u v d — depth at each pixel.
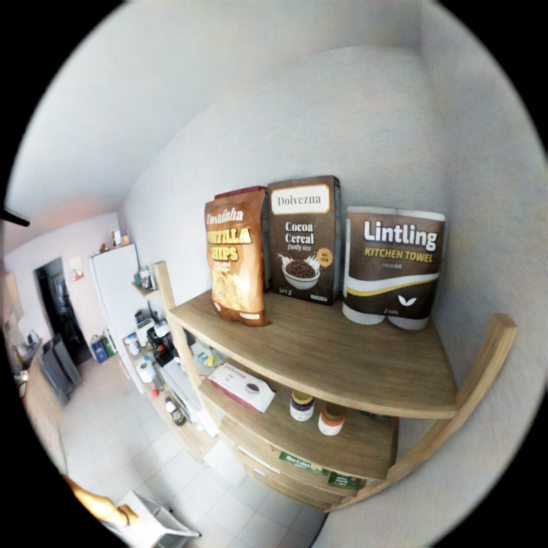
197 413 0.621
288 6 0.136
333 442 0.340
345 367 0.242
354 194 0.434
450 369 0.184
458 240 0.259
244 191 0.462
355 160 0.404
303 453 0.322
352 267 0.332
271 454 0.510
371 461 0.259
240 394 0.458
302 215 0.403
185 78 0.355
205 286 0.915
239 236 0.299
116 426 0.971
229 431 0.603
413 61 0.185
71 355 1.536
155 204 1.066
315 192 0.370
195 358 0.972
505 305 0.090
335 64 0.316
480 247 0.169
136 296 1.632
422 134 0.279
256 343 0.314
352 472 0.246
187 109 0.559
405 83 0.240
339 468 0.266
